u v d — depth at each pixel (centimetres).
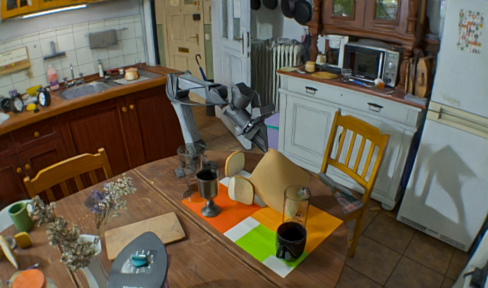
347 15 213.9
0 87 185.8
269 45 284.1
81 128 192.8
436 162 163.4
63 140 186.3
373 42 224.6
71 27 212.9
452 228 166.4
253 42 302.6
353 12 200.8
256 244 91.5
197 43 399.9
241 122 98.8
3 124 149.6
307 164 257.7
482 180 143.0
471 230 155.9
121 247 87.8
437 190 168.1
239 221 101.2
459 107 142.0
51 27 201.0
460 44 129.0
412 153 180.6
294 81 237.3
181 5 395.4
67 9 204.8
